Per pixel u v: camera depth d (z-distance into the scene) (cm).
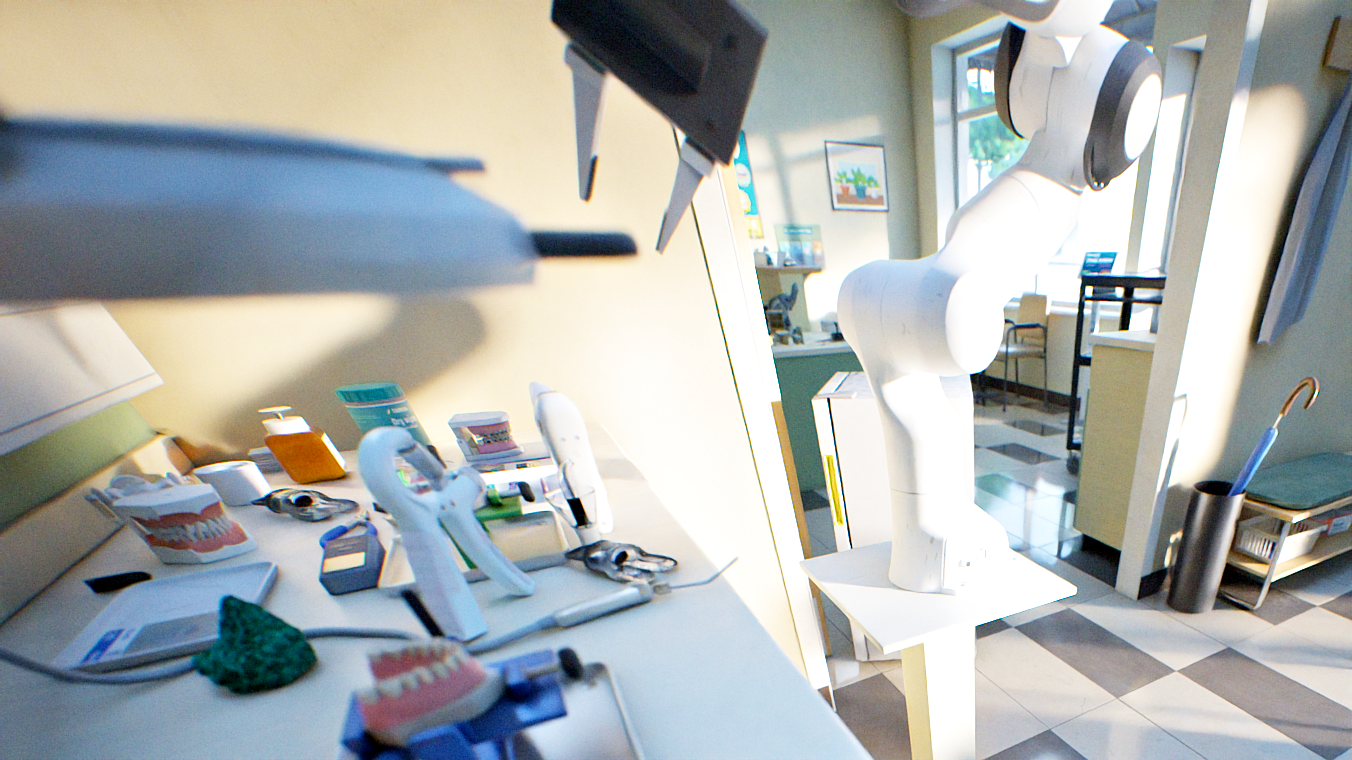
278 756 39.8
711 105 45.1
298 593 58.7
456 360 102.6
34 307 13.8
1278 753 176.6
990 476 393.1
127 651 49.4
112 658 47.2
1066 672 210.6
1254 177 172.7
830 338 353.7
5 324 62.3
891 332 68.5
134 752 40.1
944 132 576.8
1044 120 69.0
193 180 14.0
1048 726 186.7
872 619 82.1
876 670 211.6
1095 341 239.5
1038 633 232.0
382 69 83.2
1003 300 72.5
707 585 60.1
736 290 118.6
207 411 90.7
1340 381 251.2
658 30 41.1
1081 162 70.3
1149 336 233.2
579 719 42.5
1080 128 67.3
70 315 72.5
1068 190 72.1
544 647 50.7
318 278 15.7
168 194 13.7
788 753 40.0
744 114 45.8
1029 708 194.0
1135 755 175.9
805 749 40.3
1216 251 178.7
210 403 90.5
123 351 79.4
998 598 87.1
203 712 43.6
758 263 414.5
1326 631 233.1
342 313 92.9
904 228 636.9
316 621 54.3
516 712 35.0
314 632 51.6
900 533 85.4
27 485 63.9
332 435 99.2
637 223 105.9
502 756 38.4
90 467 73.5
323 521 74.4
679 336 118.0
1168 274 187.4
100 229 13.3
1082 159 70.0
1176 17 366.8
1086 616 242.7
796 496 179.2
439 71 85.9
